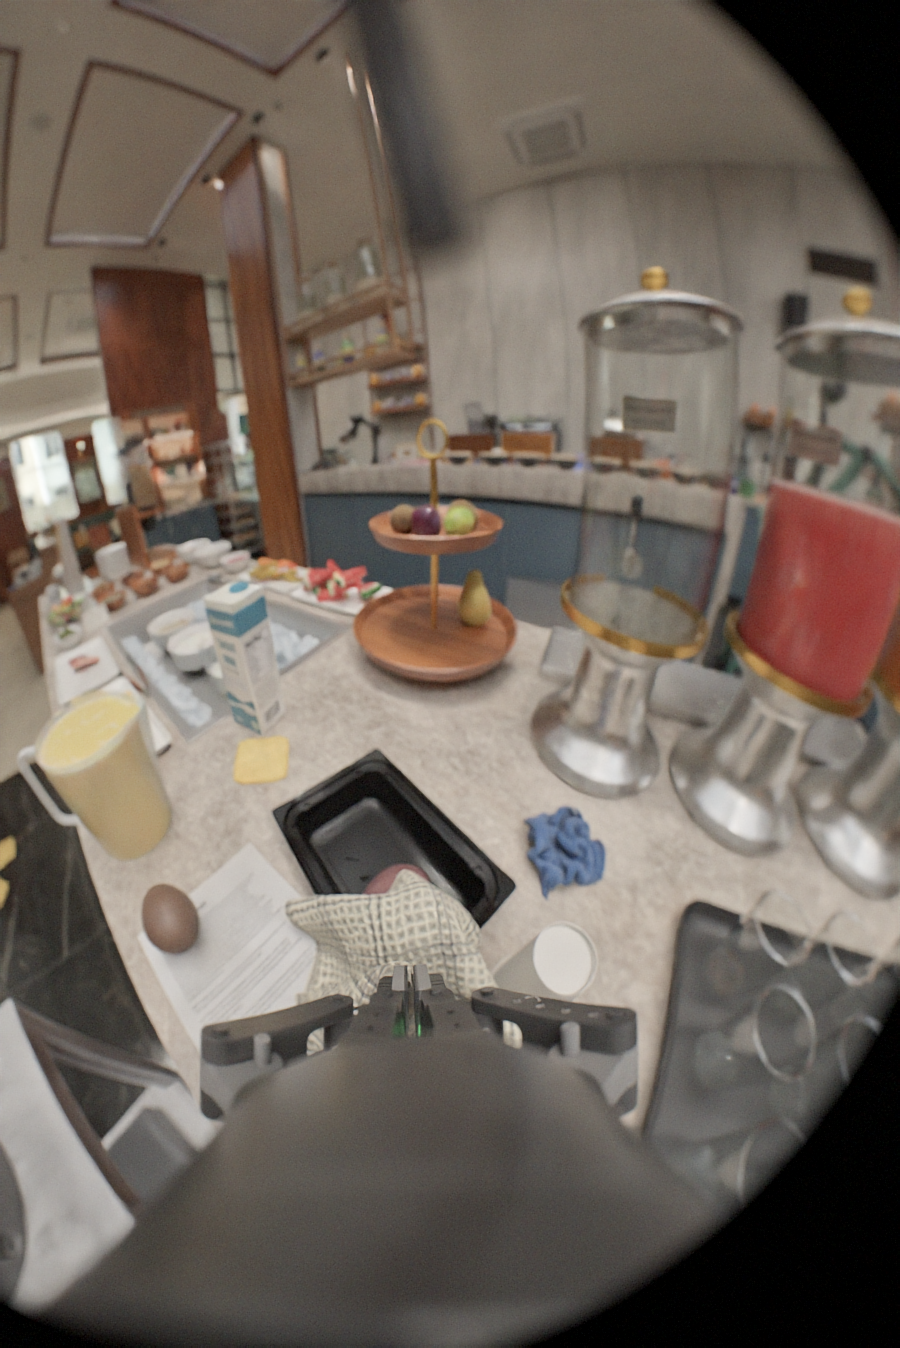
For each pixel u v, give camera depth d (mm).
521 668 578
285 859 353
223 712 602
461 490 1992
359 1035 57
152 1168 262
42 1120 143
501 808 357
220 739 544
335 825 384
